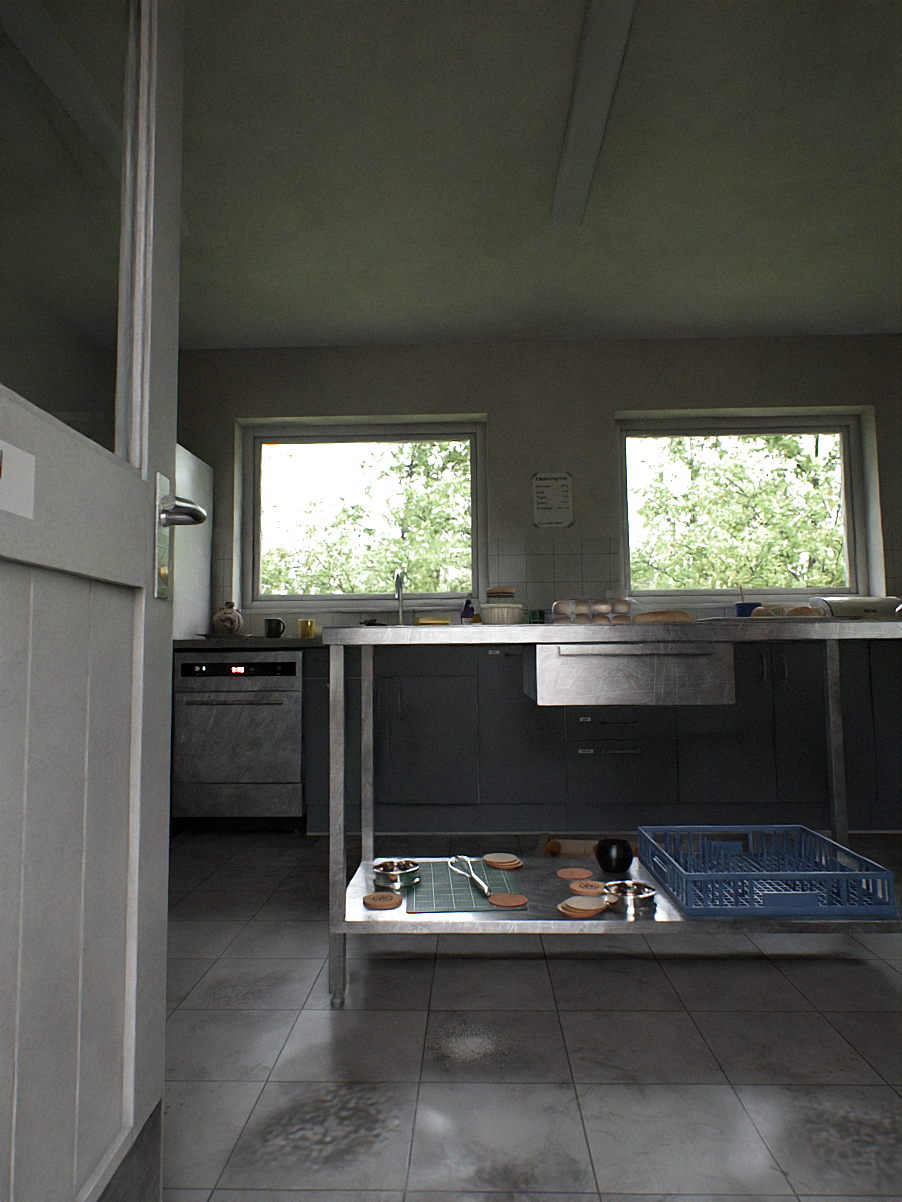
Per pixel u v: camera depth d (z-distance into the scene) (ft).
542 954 6.888
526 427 13.689
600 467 13.589
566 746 11.341
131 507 3.088
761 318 12.943
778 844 10.700
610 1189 3.867
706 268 11.232
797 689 11.302
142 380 3.264
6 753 2.242
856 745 11.211
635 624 5.957
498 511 13.583
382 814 11.553
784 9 6.706
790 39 7.036
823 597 12.497
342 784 6.028
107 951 2.914
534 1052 5.200
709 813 11.406
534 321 12.966
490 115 7.989
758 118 8.076
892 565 13.266
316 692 11.518
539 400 13.721
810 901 5.941
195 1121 4.469
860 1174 3.957
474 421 14.208
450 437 14.293
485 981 6.334
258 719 11.454
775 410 13.747
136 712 3.176
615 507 13.524
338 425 14.321
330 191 9.269
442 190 9.273
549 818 11.472
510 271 11.258
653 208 9.696
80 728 2.709
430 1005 5.912
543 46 7.087
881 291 12.012
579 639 5.957
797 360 13.634
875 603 12.108
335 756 6.047
